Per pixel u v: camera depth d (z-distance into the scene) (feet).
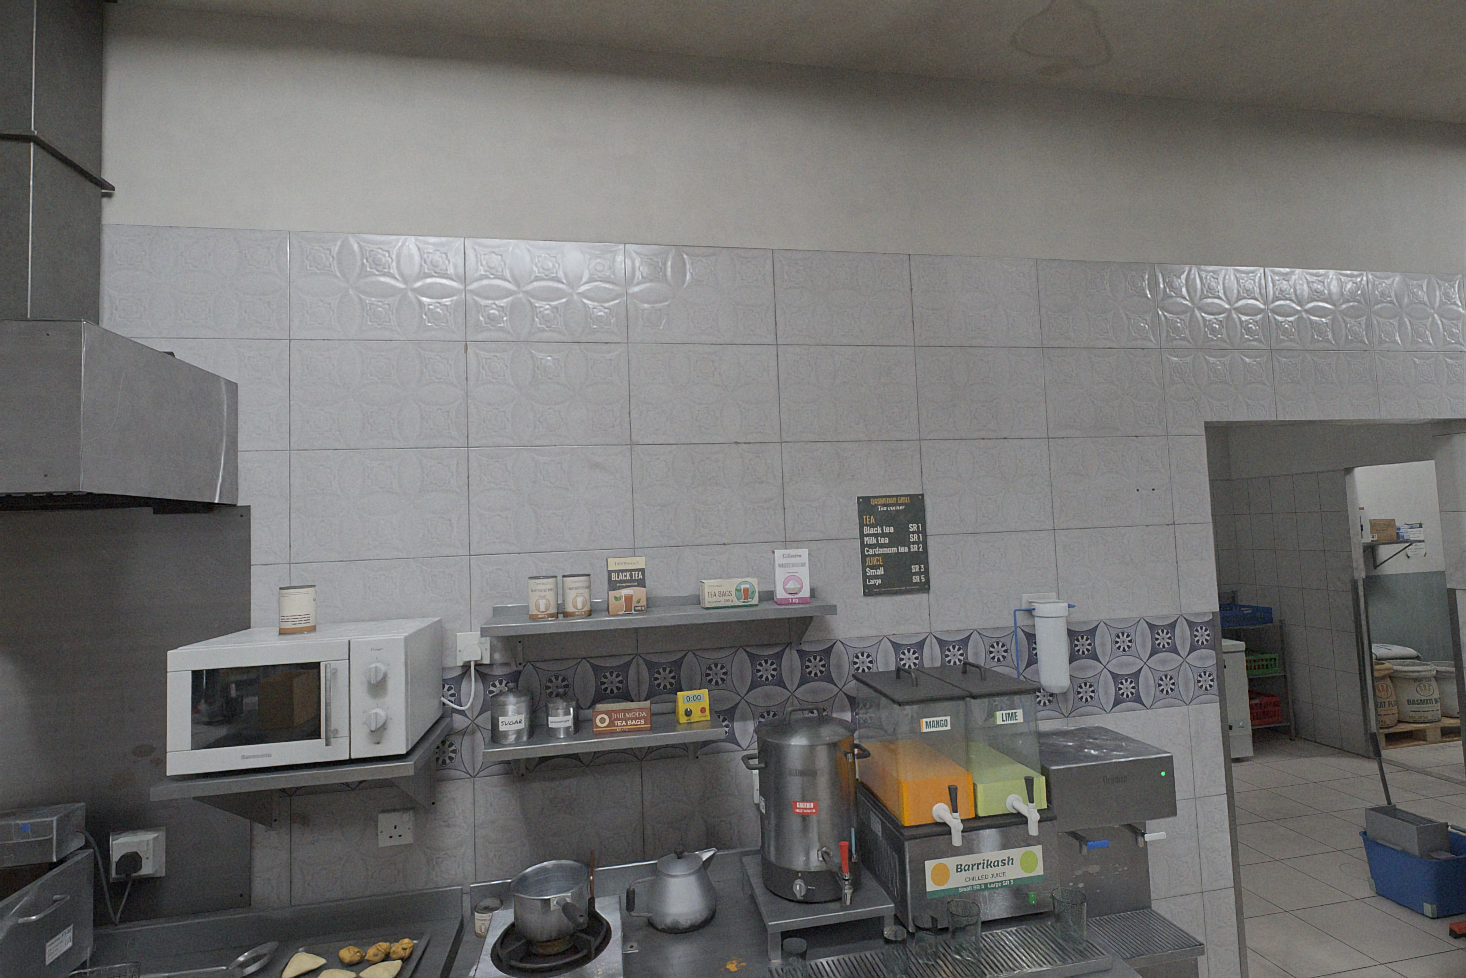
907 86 7.454
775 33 6.772
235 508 5.970
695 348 6.837
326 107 6.344
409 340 6.347
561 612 6.385
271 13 6.262
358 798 6.024
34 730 5.597
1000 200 7.574
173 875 5.710
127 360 4.632
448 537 6.299
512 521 6.411
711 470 6.787
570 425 6.565
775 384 6.965
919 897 5.289
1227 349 7.996
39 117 5.221
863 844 6.153
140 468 4.731
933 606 7.123
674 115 6.952
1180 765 7.533
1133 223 7.871
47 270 5.255
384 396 6.276
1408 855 10.289
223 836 5.794
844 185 7.244
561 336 6.603
